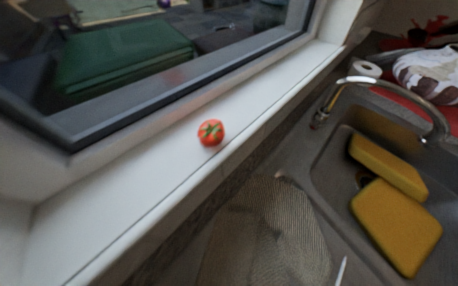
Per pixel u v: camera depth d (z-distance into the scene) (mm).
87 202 241
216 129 314
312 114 574
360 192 467
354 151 530
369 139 638
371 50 1011
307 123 546
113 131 295
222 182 400
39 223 221
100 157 273
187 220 340
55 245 204
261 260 295
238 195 373
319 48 679
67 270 188
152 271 284
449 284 351
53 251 200
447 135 301
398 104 625
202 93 388
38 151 212
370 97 657
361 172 537
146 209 234
